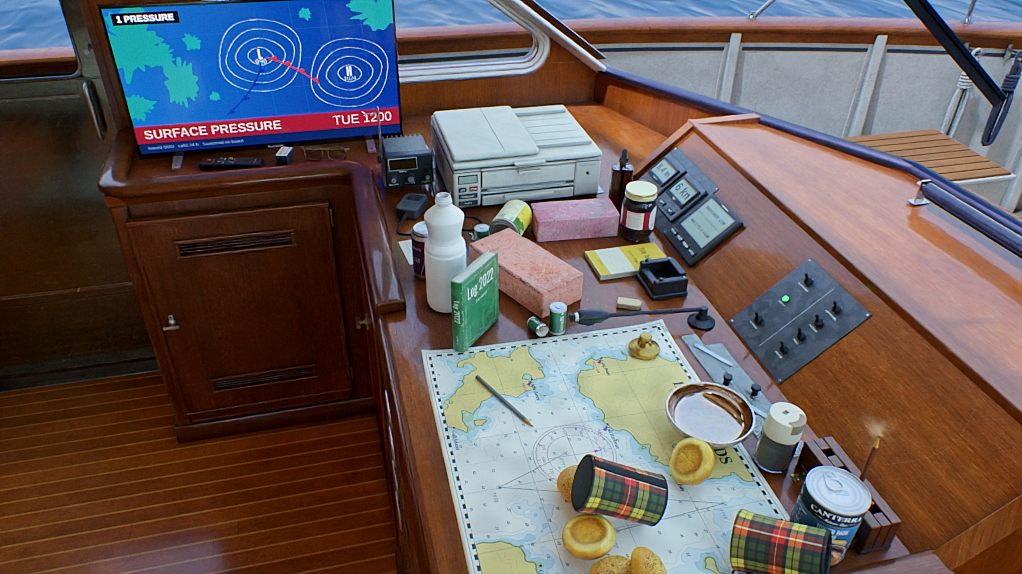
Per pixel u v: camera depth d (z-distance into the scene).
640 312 1.550
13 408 2.614
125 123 2.278
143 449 2.470
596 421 1.345
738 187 1.784
